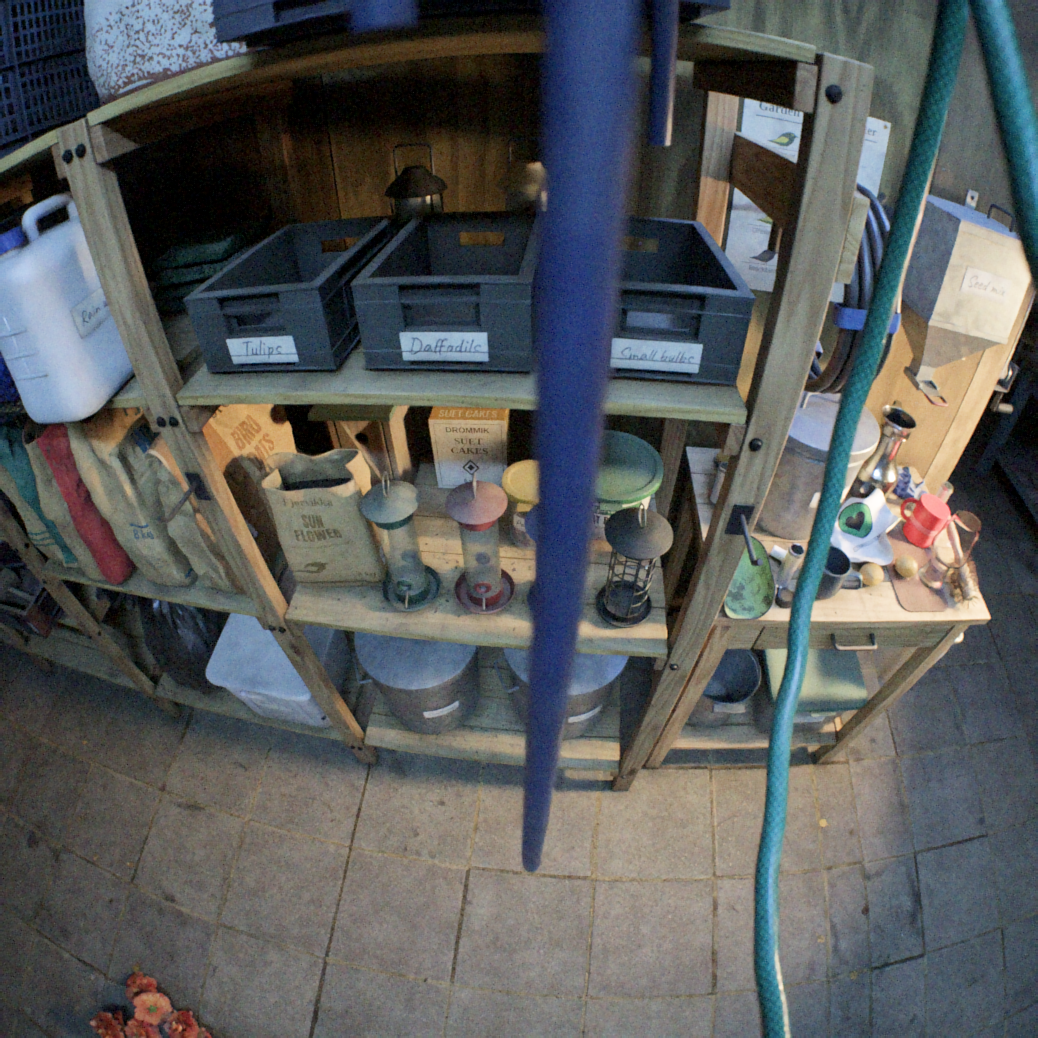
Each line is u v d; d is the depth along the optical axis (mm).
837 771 1461
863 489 1091
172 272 794
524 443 1356
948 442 1168
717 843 1349
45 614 1200
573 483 117
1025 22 437
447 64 768
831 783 1435
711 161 759
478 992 1072
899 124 700
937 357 871
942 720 1522
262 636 1371
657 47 233
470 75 781
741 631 999
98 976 924
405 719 1409
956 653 1711
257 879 1269
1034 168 85
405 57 615
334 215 989
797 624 331
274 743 1602
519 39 412
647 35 328
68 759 1460
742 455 608
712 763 1536
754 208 887
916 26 551
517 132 852
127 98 366
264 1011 974
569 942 1173
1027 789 1242
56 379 550
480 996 1063
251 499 980
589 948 1159
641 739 1194
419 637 970
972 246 655
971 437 2745
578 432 109
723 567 746
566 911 1239
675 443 1174
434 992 1068
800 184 400
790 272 451
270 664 1309
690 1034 943
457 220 758
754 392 561
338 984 1066
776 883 256
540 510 127
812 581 328
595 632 960
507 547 1110
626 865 1328
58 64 504
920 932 1012
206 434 887
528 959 1141
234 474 938
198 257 776
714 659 1066
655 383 612
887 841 1257
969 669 1650
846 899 1154
